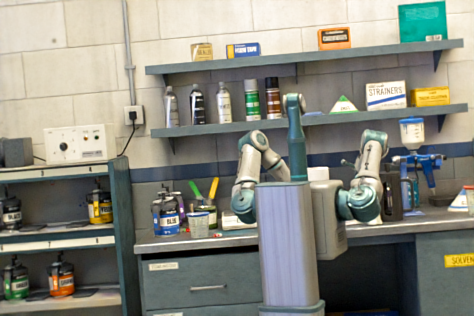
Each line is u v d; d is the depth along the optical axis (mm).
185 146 3687
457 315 3102
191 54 3529
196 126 3456
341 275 3684
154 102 3679
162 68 3445
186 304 3138
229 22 3642
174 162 3694
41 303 3397
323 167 3319
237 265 3120
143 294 3164
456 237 3081
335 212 2533
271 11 3631
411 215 3275
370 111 3424
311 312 2410
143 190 3708
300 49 3638
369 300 3688
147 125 3687
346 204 2524
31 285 3741
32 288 3736
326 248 2505
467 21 3602
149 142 3692
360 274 3681
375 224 3108
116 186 3371
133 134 3693
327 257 2508
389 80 3632
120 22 3660
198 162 3690
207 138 3681
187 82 3667
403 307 3554
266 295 2483
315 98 3650
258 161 2839
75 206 3708
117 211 3355
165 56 3663
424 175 3656
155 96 3677
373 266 3676
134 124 3629
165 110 3525
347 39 3476
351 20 3621
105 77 3679
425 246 3088
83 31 3669
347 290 3688
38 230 3445
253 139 2863
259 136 2886
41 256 3730
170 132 3462
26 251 3401
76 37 3672
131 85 3651
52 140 3379
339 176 3671
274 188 2437
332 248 2503
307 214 2422
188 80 3667
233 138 3676
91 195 3450
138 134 3692
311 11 3625
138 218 3718
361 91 3640
